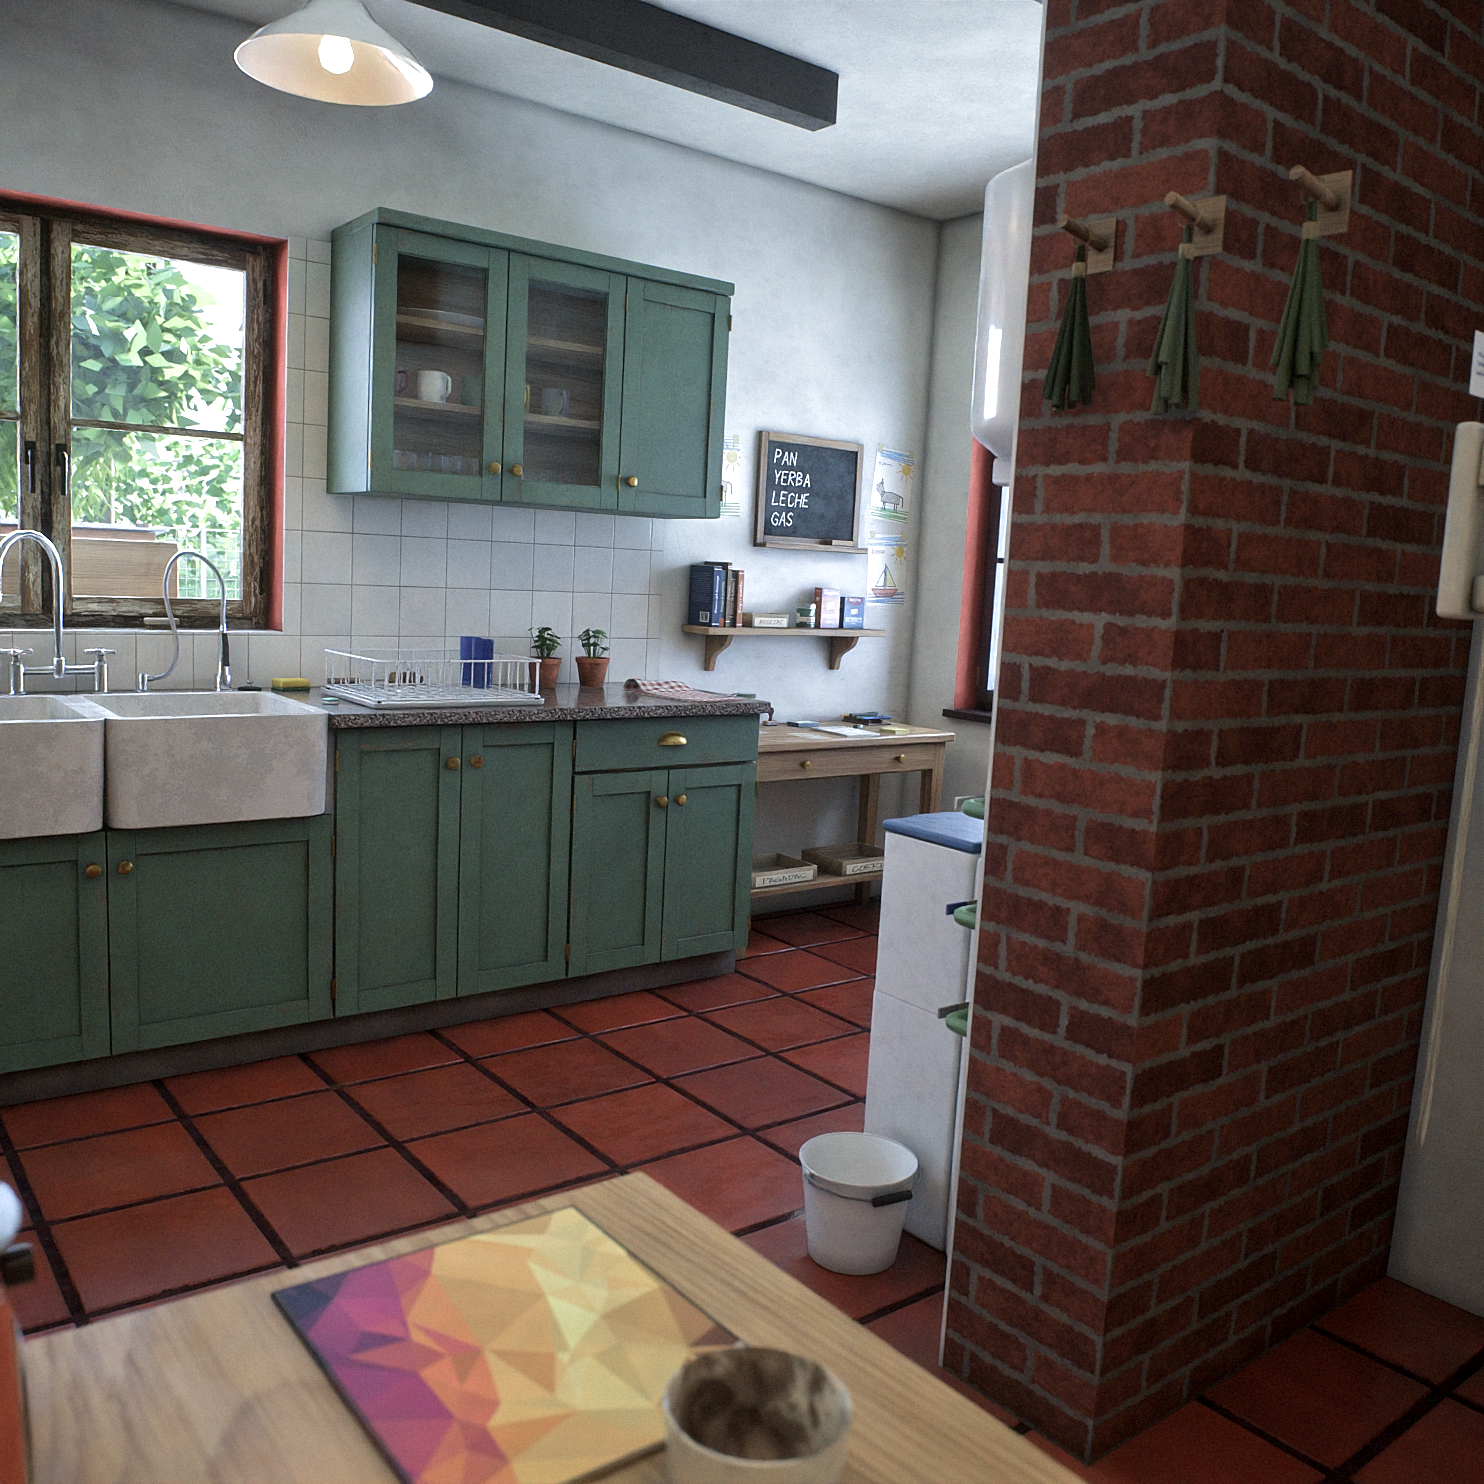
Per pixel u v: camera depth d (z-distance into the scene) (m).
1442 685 2.262
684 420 4.031
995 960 2.003
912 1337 2.211
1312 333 1.497
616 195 4.134
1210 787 1.836
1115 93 1.761
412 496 3.627
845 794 5.124
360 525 3.759
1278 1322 2.214
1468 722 2.323
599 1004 3.825
